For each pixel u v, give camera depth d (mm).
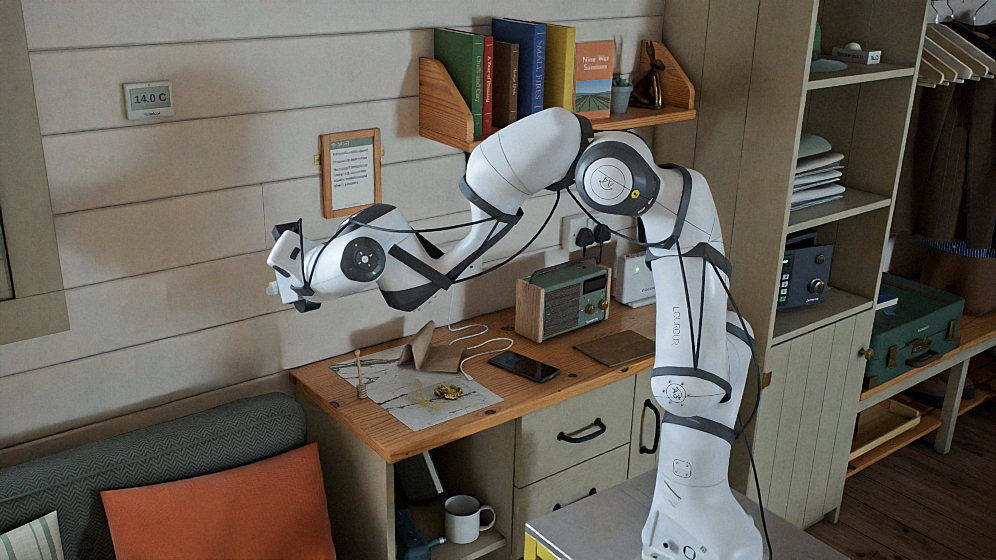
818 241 2793
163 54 1717
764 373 2442
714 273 1393
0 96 1558
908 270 3711
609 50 2178
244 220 1912
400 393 1989
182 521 1642
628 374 2145
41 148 1621
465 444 2188
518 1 2169
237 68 1809
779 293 2535
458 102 1967
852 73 2325
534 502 2098
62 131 1651
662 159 2567
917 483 3185
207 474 1742
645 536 1572
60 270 1701
